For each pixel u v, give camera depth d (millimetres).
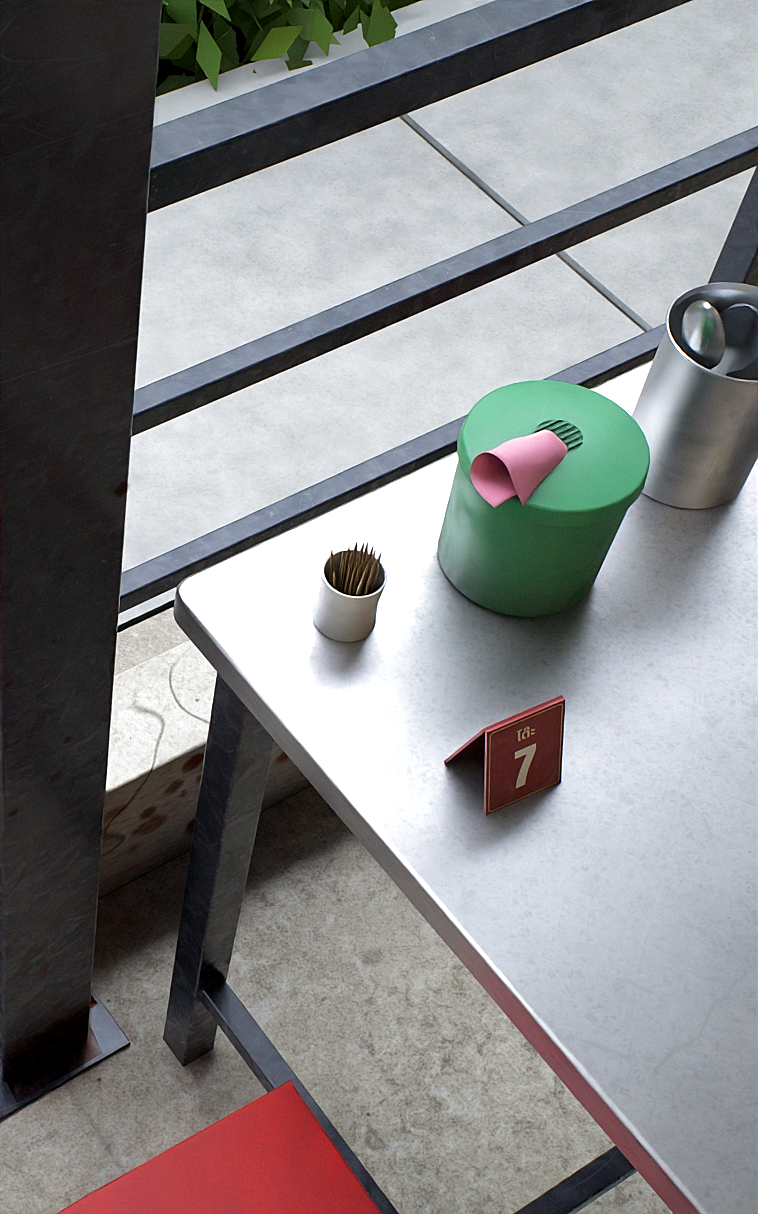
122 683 1917
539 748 1208
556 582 1288
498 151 2852
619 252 2724
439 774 1236
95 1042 1901
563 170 2832
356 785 1227
